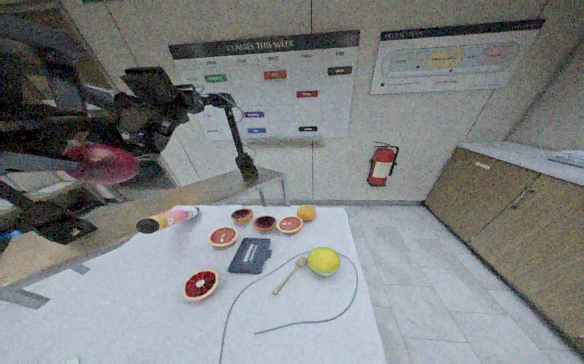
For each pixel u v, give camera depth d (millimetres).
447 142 1404
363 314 305
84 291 366
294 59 1109
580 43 974
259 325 297
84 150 217
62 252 566
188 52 1126
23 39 150
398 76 1132
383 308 984
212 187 968
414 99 1220
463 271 1169
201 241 487
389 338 860
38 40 160
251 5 973
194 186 990
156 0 988
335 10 962
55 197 1967
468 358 784
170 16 1028
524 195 935
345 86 1187
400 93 1202
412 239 1450
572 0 878
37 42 159
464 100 1201
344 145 1486
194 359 260
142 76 282
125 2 1003
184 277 386
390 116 1305
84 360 265
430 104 1233
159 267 413
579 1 879
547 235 843
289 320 302
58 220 620
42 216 530
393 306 991
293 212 596
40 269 508
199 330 294
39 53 172
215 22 1031
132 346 278
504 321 904
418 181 1675
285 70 1152
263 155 1610
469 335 858
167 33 1081
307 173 1709
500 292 1036
